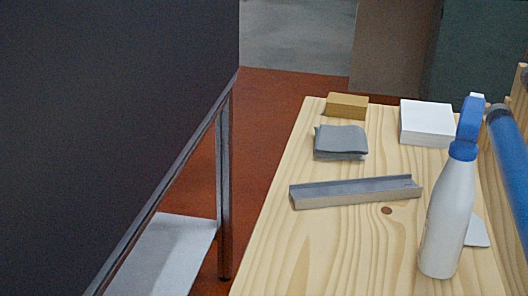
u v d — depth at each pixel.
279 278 0.735
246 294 0.707
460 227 0.699
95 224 0.800
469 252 0.794
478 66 2.721
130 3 0.828
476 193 0.932
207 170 2.598
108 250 0.856
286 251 0.784
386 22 3.248
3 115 0.562
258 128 2.998
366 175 0.973
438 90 2.820
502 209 0.893
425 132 1.061
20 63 0.580
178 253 1.716
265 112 3.180
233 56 1.519
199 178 2.534
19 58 0.577
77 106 0.708
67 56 0.670
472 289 0.727
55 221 0.689
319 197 0.871
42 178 0.648
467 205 0.689
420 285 0.731
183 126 1.153
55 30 0.638
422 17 3.191
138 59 0.882
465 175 0.683
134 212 0.943
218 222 1.821
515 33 2.612
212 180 2.522
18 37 0.571
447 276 0.737
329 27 4.714
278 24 4.746
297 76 3.692
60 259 0.712
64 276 0.728
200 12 1.175
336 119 1.169
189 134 1.202
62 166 0.689
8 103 0.568
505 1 2.561
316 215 0.863
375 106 1.234
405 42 3.280
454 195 0.686
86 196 0.762
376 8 3.222
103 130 0.790
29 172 0.620
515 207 0.743
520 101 1.006
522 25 2.589
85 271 0.787
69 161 0.705
